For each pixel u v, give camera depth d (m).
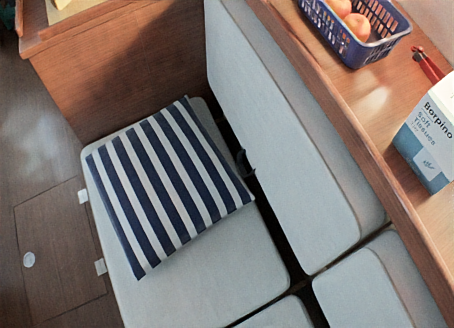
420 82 0.566
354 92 0.551
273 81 0.595
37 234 1.336
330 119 0.541
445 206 0.451
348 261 0.538
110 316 1.191
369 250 0.463
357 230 0.479
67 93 0.828
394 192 0.435
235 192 0.856
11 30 1.974
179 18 0.826
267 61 0.617
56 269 1.269
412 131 0.449
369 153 0.465
